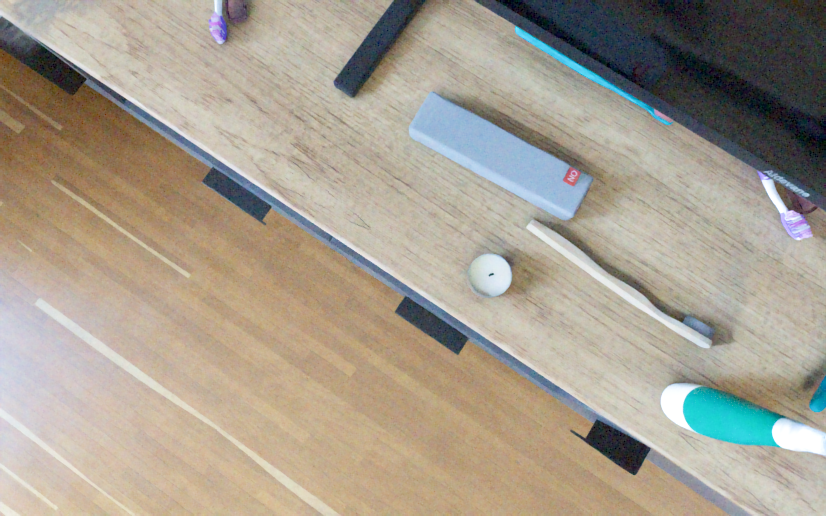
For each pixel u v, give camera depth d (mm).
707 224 389
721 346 374
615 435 504
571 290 380
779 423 255
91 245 942
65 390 899
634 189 393
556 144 399
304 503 870
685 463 361
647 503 872
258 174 394
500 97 405
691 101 307
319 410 895
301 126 401
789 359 373
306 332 917
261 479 876
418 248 385
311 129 400
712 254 385
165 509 868
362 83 401
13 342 912
